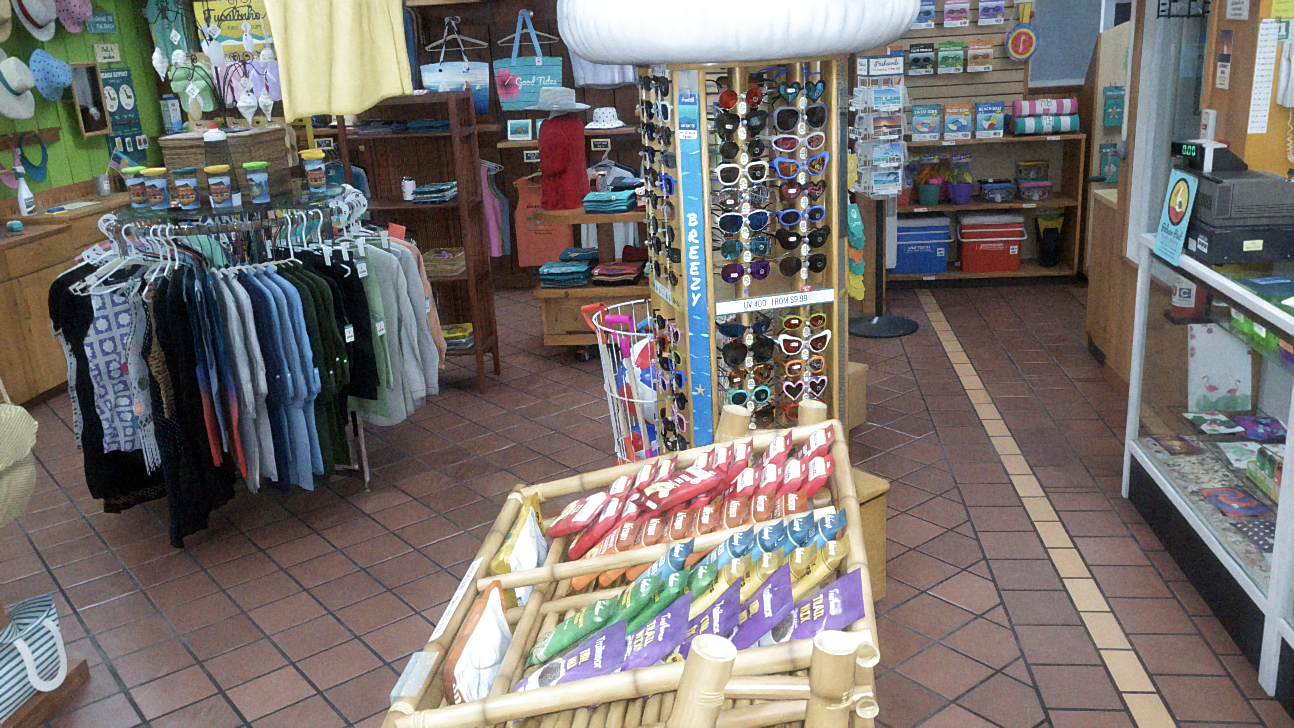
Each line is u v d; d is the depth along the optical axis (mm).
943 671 2997
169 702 3068
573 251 6375
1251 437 3486
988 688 2913
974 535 3753
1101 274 5339
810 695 1214
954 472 4268
